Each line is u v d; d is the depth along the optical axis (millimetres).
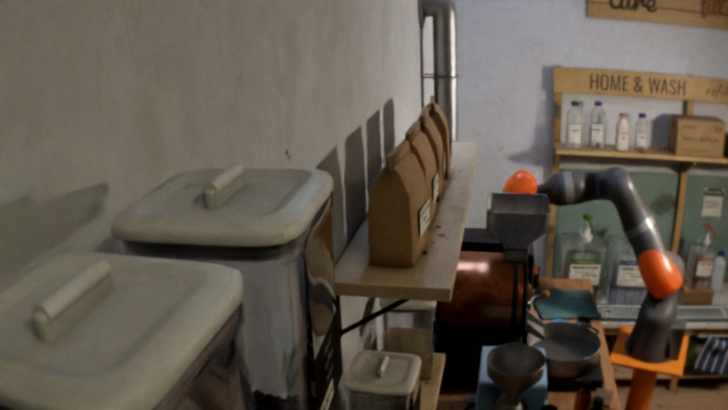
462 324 1931
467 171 1457
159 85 442
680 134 2958
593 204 3396
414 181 949
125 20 386
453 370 1969
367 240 1066
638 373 2419
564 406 1847
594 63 3156
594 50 3132
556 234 3499
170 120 463
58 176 330
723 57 2976
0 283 280
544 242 3554
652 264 2208
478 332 2012
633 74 3062
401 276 927
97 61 360
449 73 1893
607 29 3077
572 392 1915
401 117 1569
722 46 2956
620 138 3067
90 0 343
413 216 930
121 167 399
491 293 1874
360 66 1099
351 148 1059
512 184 2362
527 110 3320
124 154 402
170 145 466
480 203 3552
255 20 617
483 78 3309
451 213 1183
